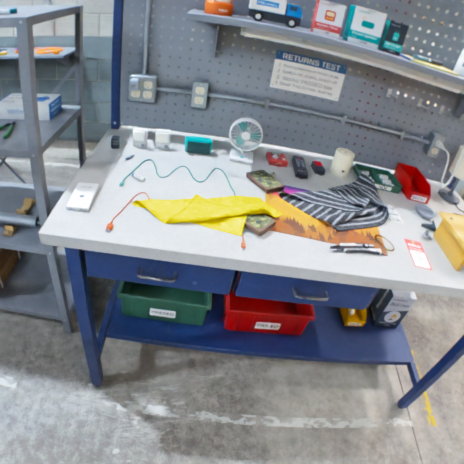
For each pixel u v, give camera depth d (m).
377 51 0.965
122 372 1.602
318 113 1.314
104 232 0.941
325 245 1.008
